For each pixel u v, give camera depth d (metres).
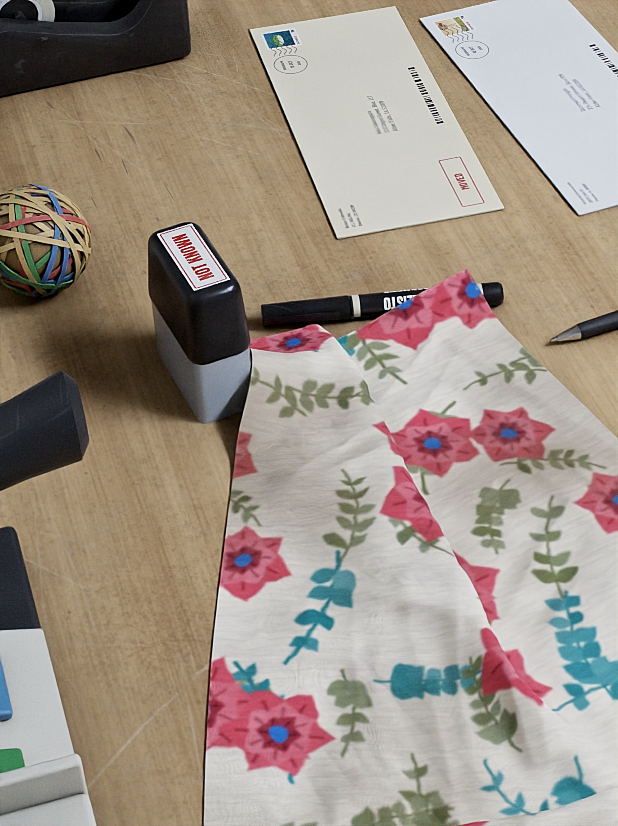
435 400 0.970
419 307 1.013
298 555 0.891
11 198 1.010
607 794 0.761
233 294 0.915
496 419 0.958
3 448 0.783
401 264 1.057
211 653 0.851
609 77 1.189
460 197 1.099
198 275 0.919
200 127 1.163
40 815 0.685
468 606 0.854
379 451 0.931
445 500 0.915
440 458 0.938
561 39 1.224
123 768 0.805
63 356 1.007
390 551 0.882
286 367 0.964
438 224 1.083
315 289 1.042
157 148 1.148
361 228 1.079
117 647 0.855
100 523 0.914
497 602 0.866
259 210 1.098
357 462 0.929
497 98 1.174
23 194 1.009
